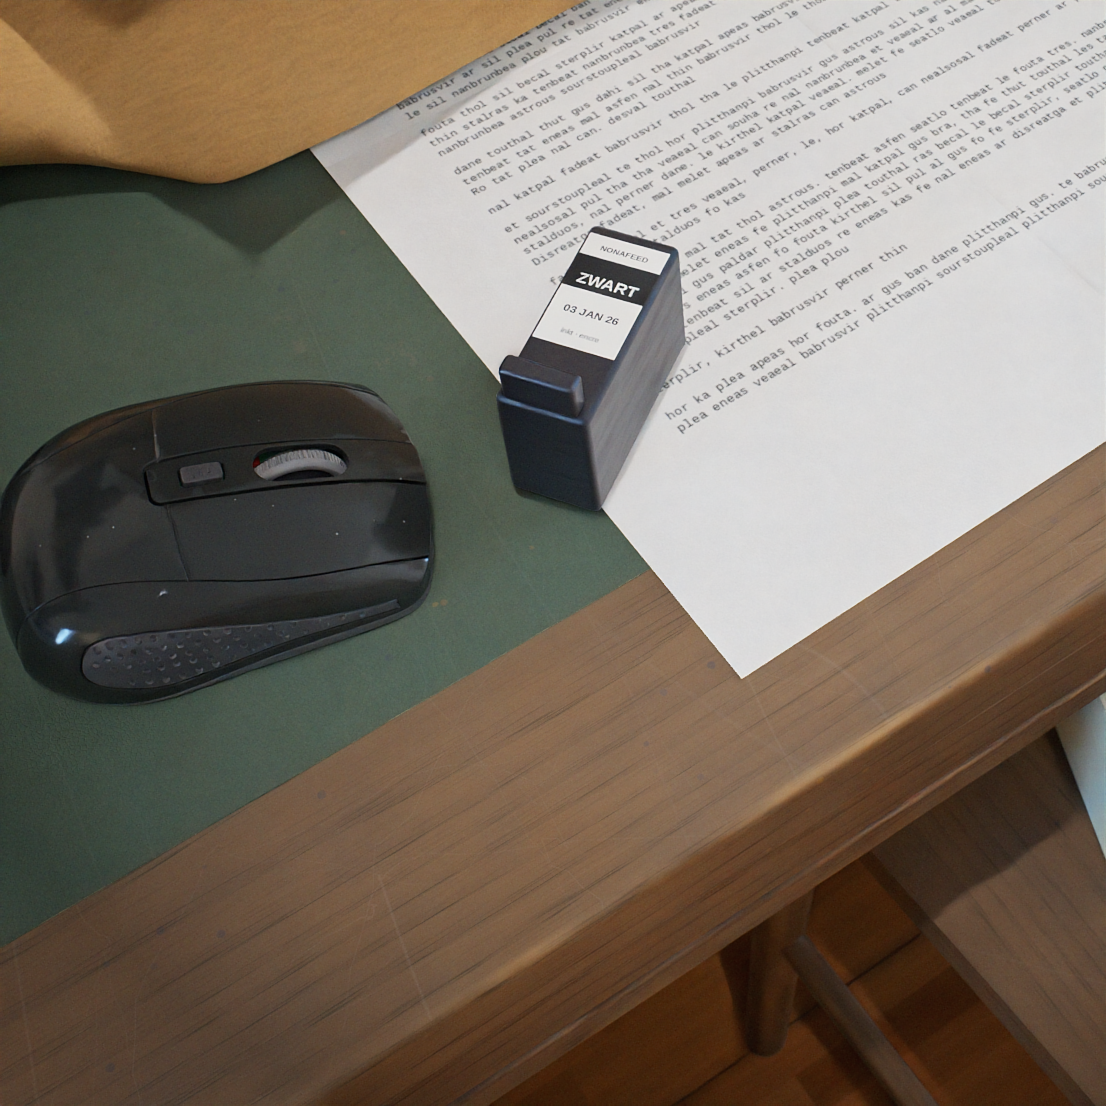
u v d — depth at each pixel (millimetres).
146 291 582
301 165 612
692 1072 1176
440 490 537
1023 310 571
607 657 505
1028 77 629
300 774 486
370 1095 452
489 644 507
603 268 525
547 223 595
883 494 532
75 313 577
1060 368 557
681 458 541
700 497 533
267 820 479
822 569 518
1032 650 511
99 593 481
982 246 586
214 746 491
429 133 619
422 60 619
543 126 620
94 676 485
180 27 582
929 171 605
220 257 590
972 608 511
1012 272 579
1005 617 510
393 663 504
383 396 557
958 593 514
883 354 562
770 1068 1177
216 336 571
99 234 596
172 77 583
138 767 488
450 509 533
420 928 462
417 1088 528
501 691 499
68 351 569
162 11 580
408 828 477
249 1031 448
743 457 541
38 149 580
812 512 529
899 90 626
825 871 599
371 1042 446
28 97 568
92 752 491
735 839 479
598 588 517
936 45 639
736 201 599
